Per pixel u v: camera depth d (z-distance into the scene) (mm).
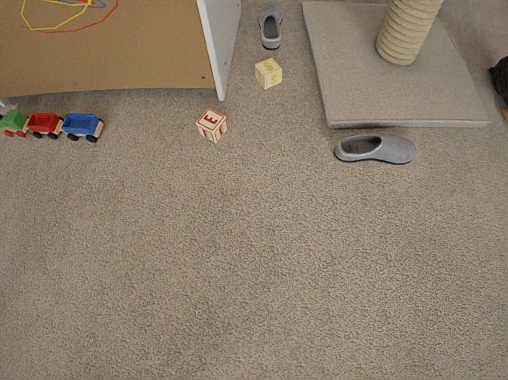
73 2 370
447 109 531
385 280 452
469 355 390
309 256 475
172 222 509
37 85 566
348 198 507
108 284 474
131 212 520
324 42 606
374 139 533
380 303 440
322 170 528
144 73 529
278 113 577
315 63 587
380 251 470
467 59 618
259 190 521
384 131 551
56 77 542
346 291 451
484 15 689
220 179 533
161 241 498
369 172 522
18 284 477
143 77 540
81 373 417
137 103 608
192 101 600
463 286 435
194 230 502
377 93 550
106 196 534
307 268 469
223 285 466
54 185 550
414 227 480
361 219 492
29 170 568
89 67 515
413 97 543
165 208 519
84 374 416
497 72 524
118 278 477
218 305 455
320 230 490
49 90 584
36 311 458
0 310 458
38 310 459
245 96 596
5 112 641
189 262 482
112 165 557
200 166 544
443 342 405
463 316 416
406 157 504
